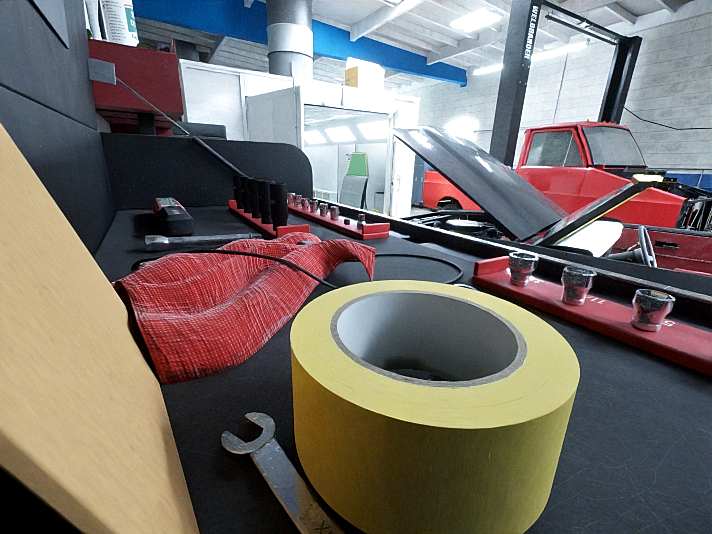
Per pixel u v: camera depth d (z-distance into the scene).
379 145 8.045
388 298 0.180
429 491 0.097
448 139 3.147
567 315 0.281
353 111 6.737
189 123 2.279
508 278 0.354
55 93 0.405
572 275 0.283
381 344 0.188
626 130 5.451
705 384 0.206
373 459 0.100
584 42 5.864
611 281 0.358
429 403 0.098
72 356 0.091
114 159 0.753
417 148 2.722
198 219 0.692
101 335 0.129
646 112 6.523
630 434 0.165
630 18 6.377
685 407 0.185
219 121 5.059
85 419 0.079
